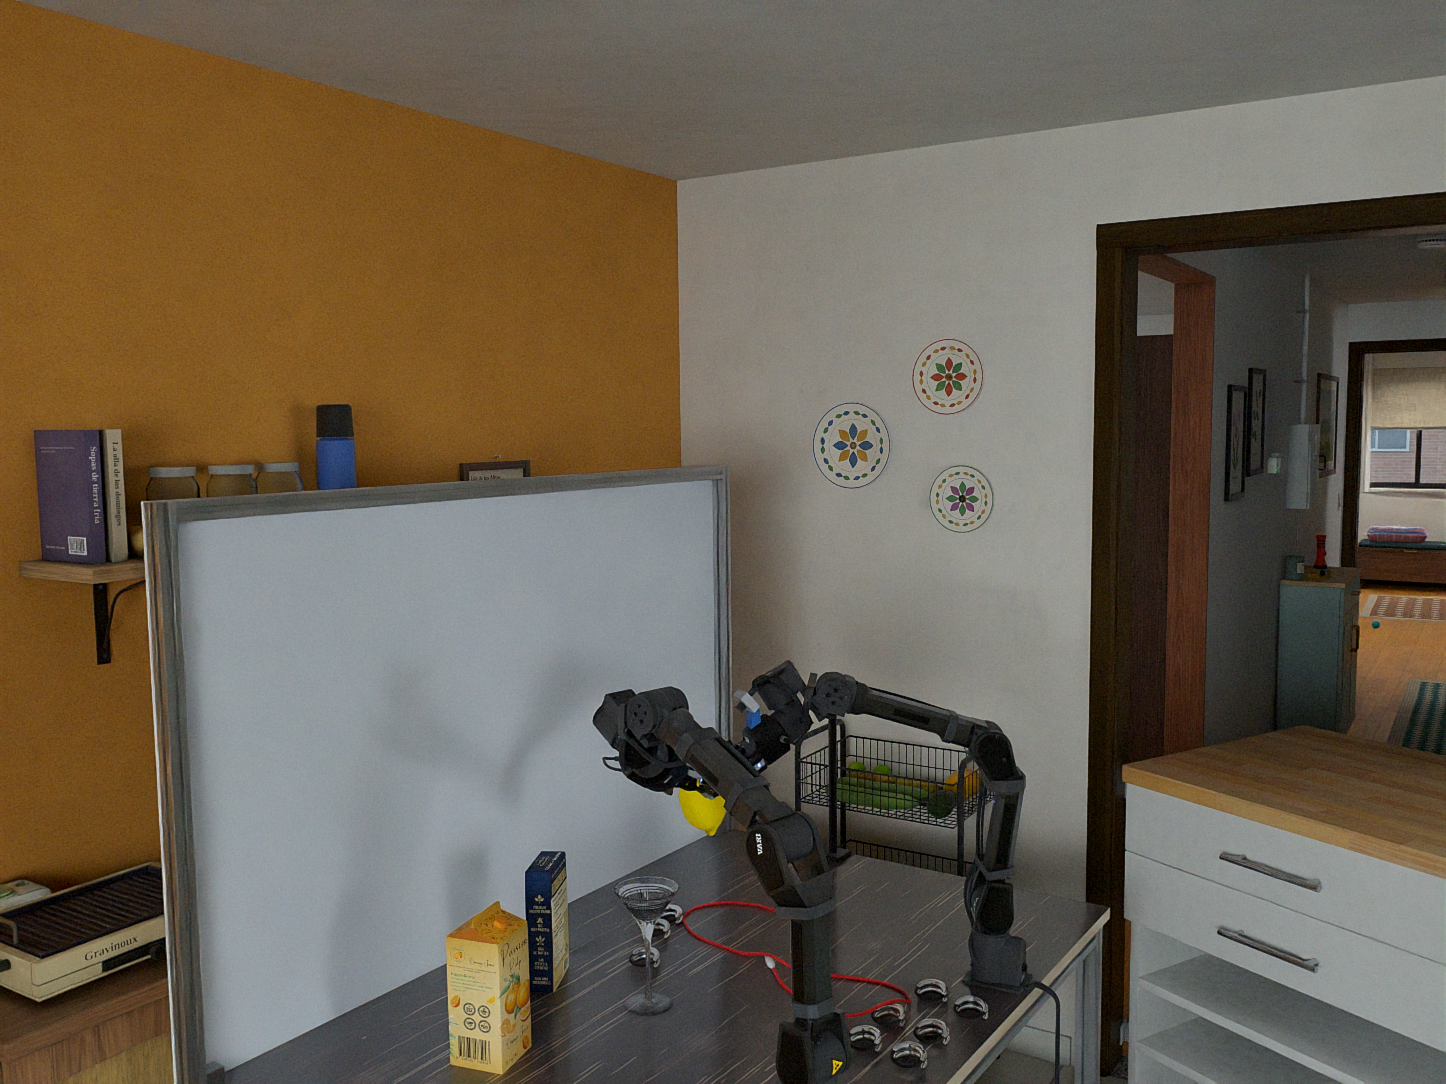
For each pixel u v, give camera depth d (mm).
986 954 2097
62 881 2200
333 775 1990
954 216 3241
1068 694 3189
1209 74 2606
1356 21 2265
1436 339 7878
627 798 2628
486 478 3049
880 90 2702
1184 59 2494
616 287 3466
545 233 3207
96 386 2215
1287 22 2266
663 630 2707
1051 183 3098
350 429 2528
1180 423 4699
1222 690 5100
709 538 2838
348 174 2666
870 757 3464
